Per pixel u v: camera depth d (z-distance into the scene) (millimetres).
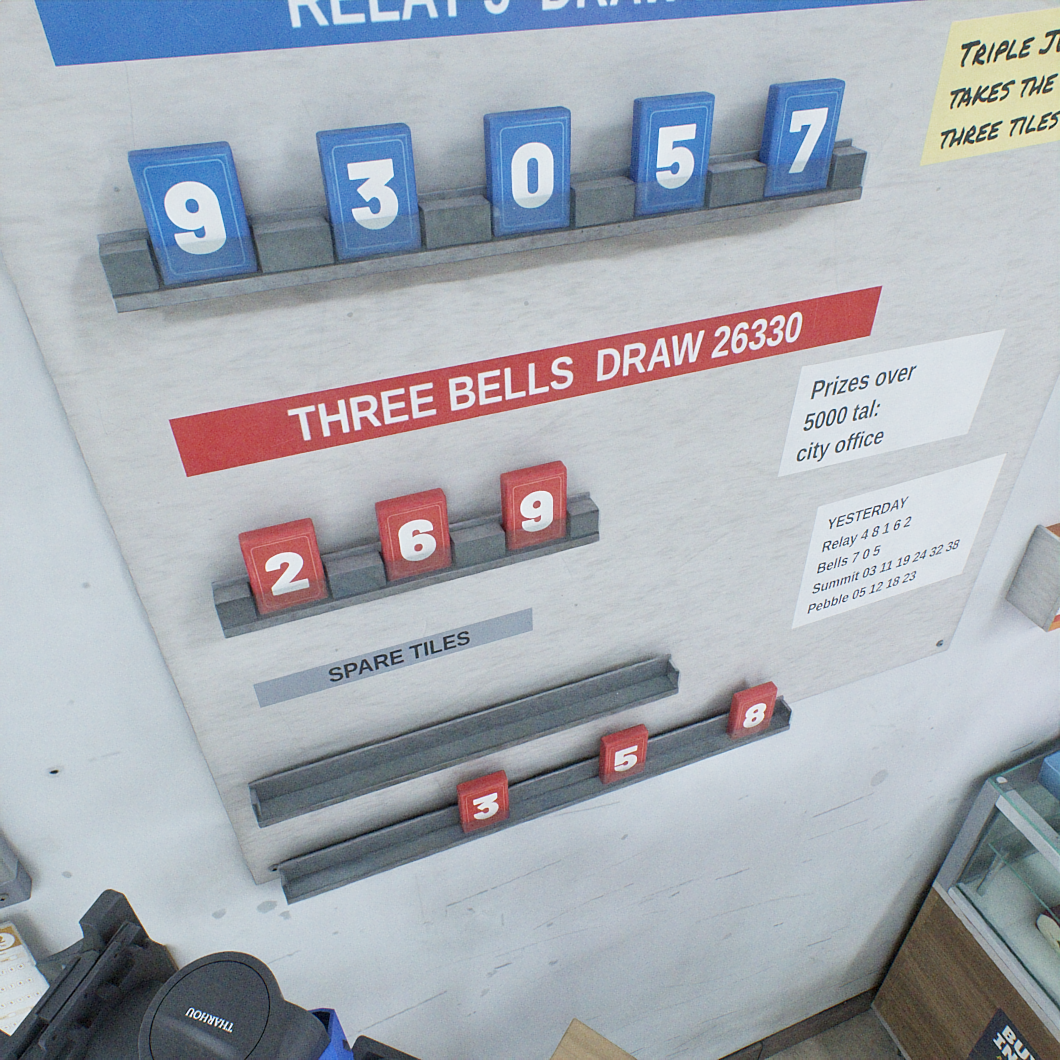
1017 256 658
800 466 705
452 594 645
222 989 362
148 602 552
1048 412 802
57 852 662
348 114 430
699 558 726
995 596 964
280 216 427
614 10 448
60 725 594
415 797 772
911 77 535
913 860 1346
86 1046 405
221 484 523
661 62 473
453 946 971
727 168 488
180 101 401
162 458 499
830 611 843
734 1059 1568
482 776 752
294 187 441
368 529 582
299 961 873
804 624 840
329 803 672
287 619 552
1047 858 1136
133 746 629
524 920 996
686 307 573
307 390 508
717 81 491
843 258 598
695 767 939
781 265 582
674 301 567
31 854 653
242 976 366
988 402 747
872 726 1035
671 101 452
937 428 741
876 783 1132
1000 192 615
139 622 569
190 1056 342
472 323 522
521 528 586
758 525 729
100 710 599
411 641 657
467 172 469
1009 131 586
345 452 541
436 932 939
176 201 393
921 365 688
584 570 683
